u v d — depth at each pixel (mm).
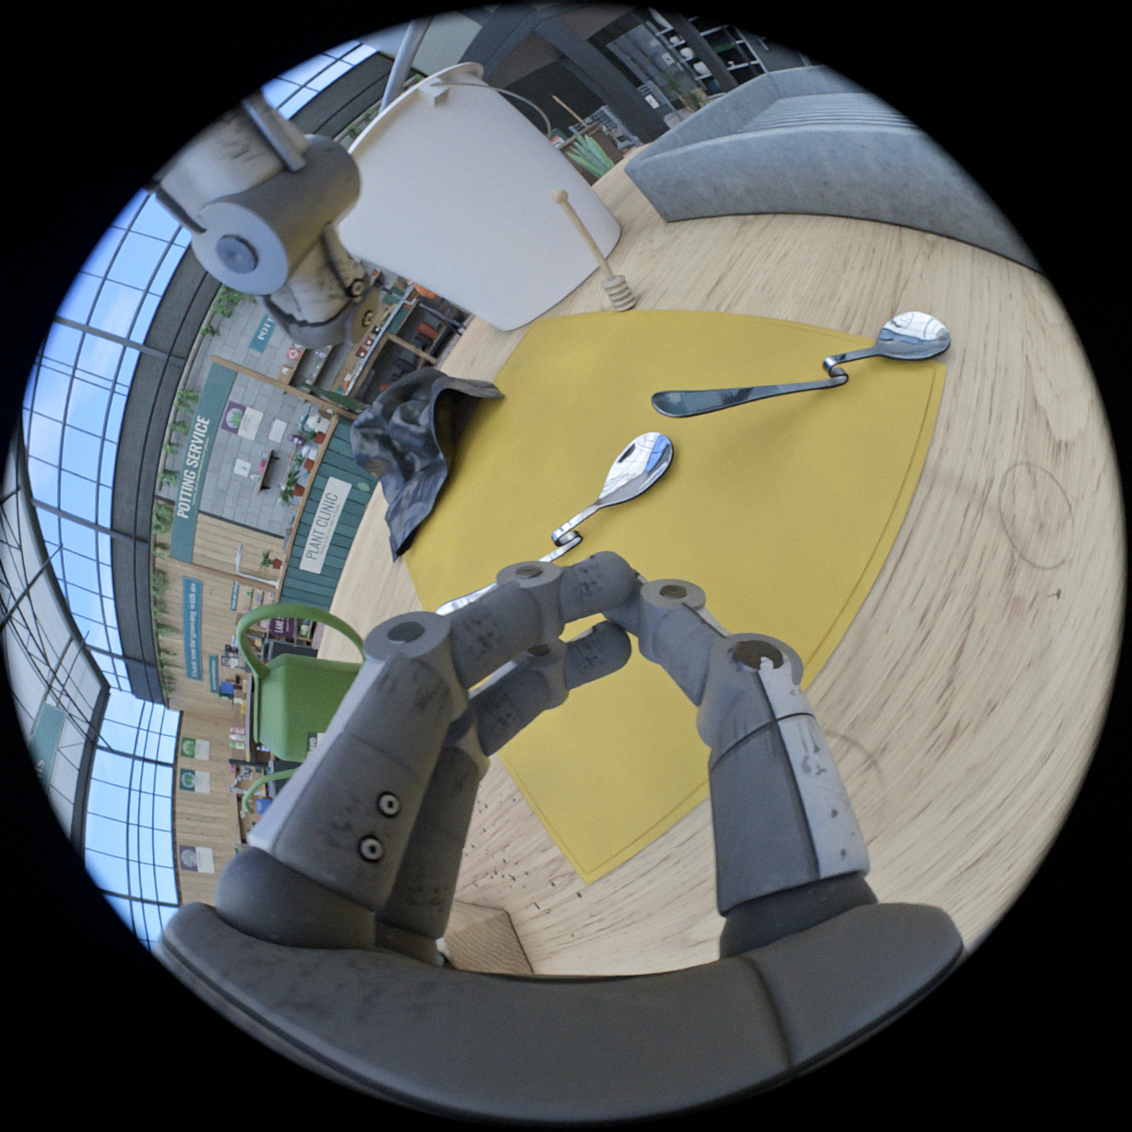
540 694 83
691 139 154
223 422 2933
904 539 86
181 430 2531
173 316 1668
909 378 85
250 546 4017
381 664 51
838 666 96
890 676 81
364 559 501
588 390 224
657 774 130
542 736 177
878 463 96
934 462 78
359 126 1307
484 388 306
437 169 142
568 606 83
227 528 3643
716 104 118
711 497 147
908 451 86
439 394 296
